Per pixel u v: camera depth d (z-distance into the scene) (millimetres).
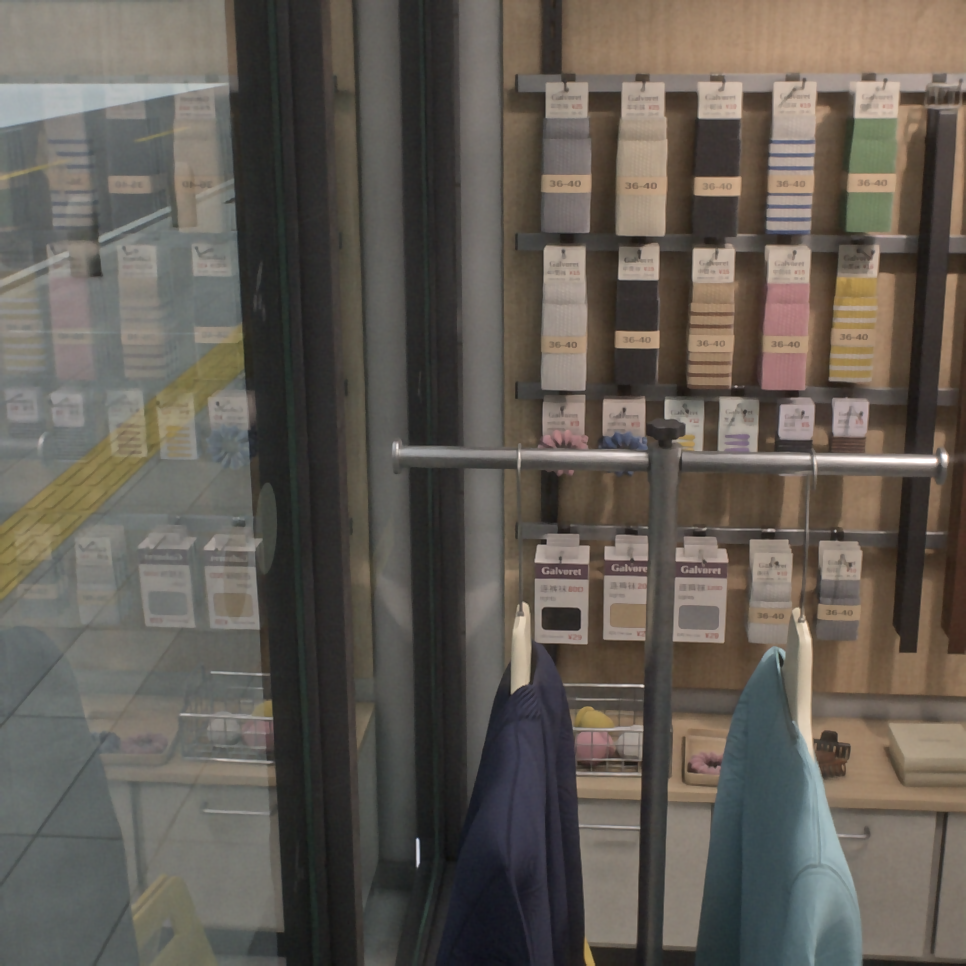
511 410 2896
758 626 2809
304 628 1706
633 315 2679
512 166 2755
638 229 2584
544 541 2957
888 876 2792
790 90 2575
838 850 1192
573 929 1658
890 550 2916
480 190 2789
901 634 2787
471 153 2770
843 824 2767
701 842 2804
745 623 2878
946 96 2653
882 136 2525
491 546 3002
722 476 2900
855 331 2707
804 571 1314
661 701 1352
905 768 2758
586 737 2836
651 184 2555
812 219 2738
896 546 2861
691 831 2798
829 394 2783
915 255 2742
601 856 2831
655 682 1346
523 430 2906
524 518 2961
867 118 2521
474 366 2892
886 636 2971
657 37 2665
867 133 2526
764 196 2733
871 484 2879
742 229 2754
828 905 1173
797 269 2613
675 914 2855
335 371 1625
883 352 2800
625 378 2717
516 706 1295
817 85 2619
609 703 3084
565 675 3056
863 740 2949
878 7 2618
